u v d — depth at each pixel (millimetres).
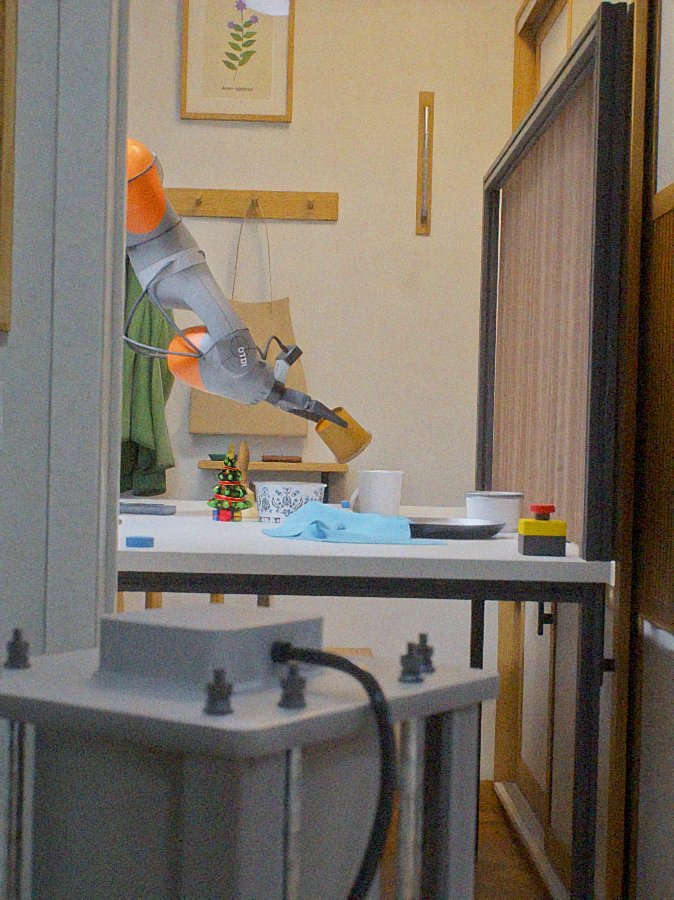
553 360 3162
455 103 4709
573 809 2505
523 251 3703
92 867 1487
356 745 1536
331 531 2782
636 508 3472
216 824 1367
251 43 4672
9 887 1639
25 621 2090
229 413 4648
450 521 3103
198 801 1378
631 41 2462
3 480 2087
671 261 2890
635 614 3106
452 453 4725
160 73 4688
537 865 3852
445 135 4710
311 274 4707
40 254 2083
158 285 3151
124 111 2162
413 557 2464
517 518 3151
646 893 2979
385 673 1663
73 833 1502
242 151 4697
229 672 1524
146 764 1464
